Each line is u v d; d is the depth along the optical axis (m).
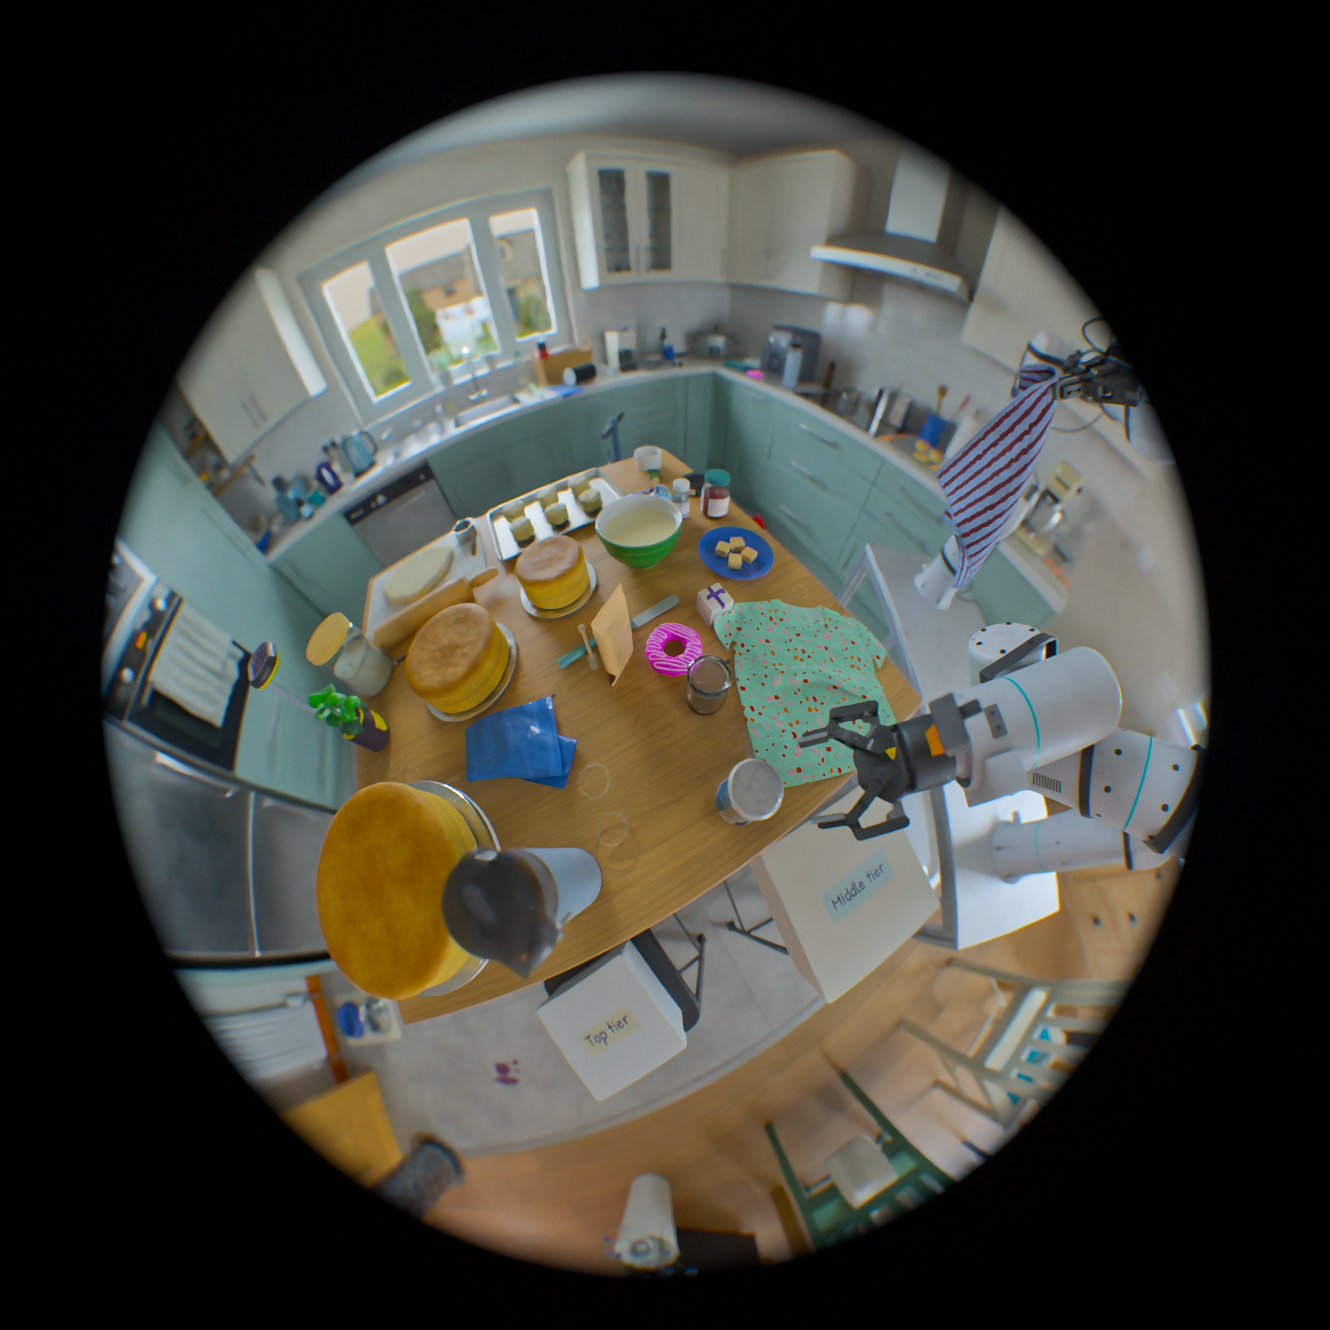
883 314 0.970
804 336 1.238
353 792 1.301
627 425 1.781
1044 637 0.207
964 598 0.853
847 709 0.324
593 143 0.569
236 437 0.629
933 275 0.490
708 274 1.304
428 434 1.402
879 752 0.279
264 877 0.552
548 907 0.198
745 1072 0.747
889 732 0.286
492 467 1.561
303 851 0.779
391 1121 0.491
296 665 1.138
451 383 1.418
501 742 0.473
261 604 0.946
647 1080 0.751
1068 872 0.755
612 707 0.516
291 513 1.093
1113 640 0.622
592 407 1.592
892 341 1.031
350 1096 0.427
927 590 0.836
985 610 0.944
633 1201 0.389
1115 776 0.124
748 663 0.542
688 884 0.385
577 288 1.320
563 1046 0.357
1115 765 0.127
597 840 0.418
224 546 0.704
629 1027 0.376
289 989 0.606
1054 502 0.643
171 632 0.382
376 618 0.642
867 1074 0.659
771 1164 0.503
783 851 0.491
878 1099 0.583
